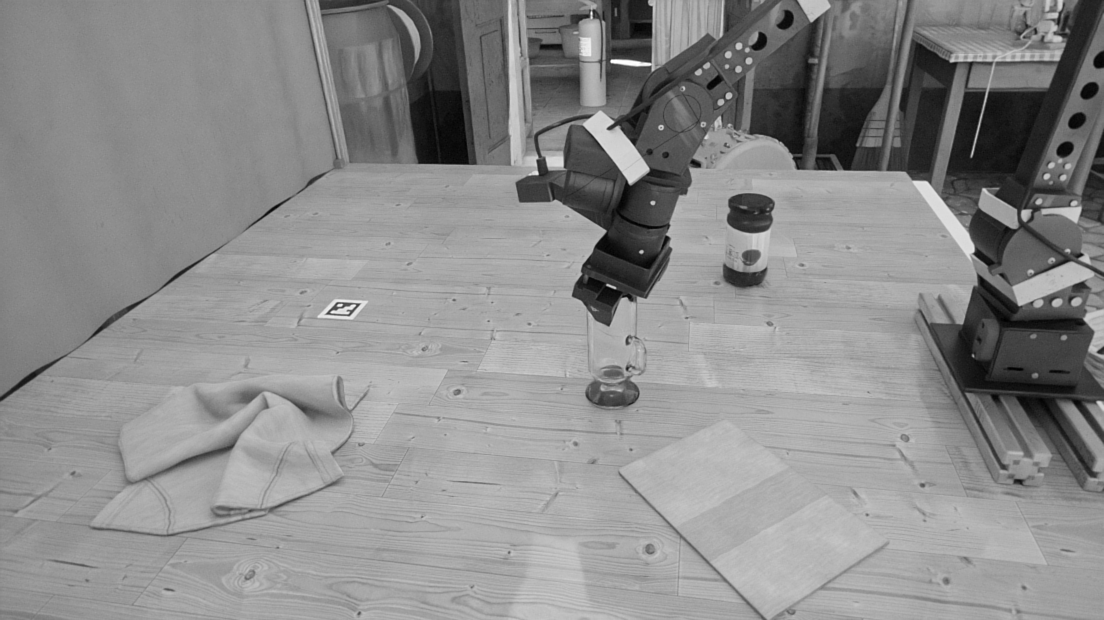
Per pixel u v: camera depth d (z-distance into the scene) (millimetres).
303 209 1430
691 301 1030
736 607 578
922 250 1147
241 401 817
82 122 983
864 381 842
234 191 1310
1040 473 674
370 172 1623
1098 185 3596
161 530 672
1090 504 659
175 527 675
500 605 589
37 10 909
